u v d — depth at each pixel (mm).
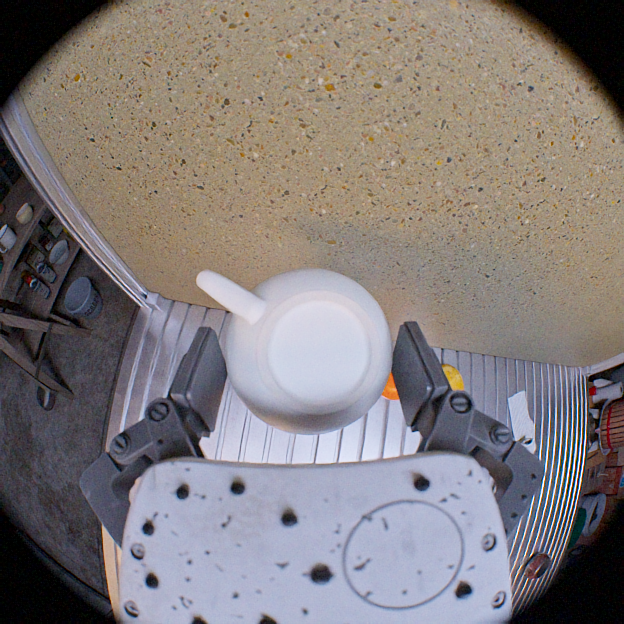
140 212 248
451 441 65
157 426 70
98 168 179
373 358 105
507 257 223
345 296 108
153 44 79
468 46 68
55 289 966
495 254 225
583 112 60
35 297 926
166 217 255
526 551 292
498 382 492
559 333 351
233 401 432
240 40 89
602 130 59
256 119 146
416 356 94
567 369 525
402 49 85
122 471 61
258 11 70
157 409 77
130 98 116
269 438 424
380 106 125
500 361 513
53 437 861
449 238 224
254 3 65
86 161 167
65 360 1065
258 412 110
